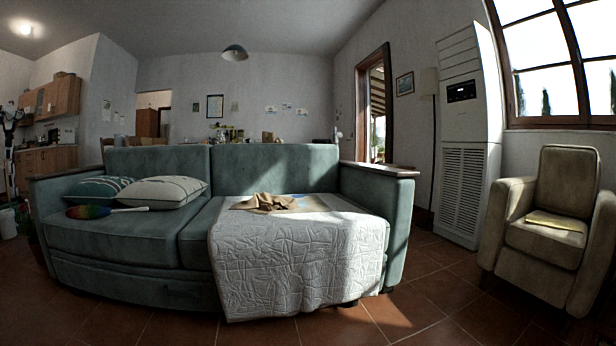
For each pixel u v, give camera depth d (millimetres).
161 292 614
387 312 753
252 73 4504
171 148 1128
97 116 2633
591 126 399
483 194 1097
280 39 3895
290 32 3612
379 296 873
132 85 3736
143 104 5291
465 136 1249
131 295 583
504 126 1116
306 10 2866
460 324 573
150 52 3576
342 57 4259
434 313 685
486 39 997
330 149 1345
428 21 1718
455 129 1342
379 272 775
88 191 672
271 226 686
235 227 662
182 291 595
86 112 2299
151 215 748
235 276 618
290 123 4832
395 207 817
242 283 627
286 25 3345
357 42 3489
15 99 1271
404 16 2091
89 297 551
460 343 478
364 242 748
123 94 3425
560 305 269
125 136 1988
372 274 770
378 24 2714
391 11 2329
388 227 780
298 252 665
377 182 943
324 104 4957
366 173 1060
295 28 3460
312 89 4853
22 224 452
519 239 547
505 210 654
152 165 1104
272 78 4619
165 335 541
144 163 1089
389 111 2652
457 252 1185
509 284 692
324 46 4212
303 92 4815
